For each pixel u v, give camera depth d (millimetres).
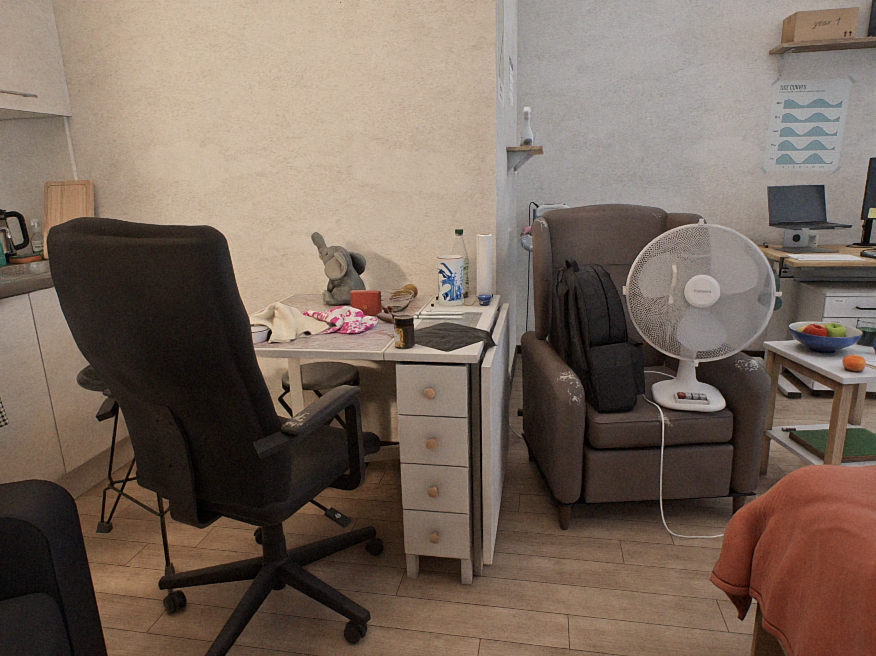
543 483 2329
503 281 2735
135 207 2559
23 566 1091
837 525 1033
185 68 2359
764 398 1882
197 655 1534
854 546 976
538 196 3743
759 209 3518
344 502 2238
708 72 3387
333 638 1576
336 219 2399
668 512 2104
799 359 2041
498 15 2208
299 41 2247
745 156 3461
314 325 1856
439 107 2211
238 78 2328
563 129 3613
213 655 1408
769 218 3311
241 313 1118
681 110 3463
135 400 1350
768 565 1213
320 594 1586
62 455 2190
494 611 1655
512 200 3324
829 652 959
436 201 2303
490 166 2230
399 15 2155
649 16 3372
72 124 2516
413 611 1665
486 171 2237
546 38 3503
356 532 1868
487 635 1569
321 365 2442
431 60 2174
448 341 1679
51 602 1089
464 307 2115
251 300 2566
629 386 1897
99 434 2368
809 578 1066
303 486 1393
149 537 2055
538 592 1724
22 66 2261
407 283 2411
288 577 1647
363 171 2328
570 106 3573
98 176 2555
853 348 2125
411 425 1645
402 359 1598
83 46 2418
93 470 2412
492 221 2281
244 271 2537
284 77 2293
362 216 2375
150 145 2472
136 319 1151
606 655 1492
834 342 2005
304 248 2458
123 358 1221
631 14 3387
